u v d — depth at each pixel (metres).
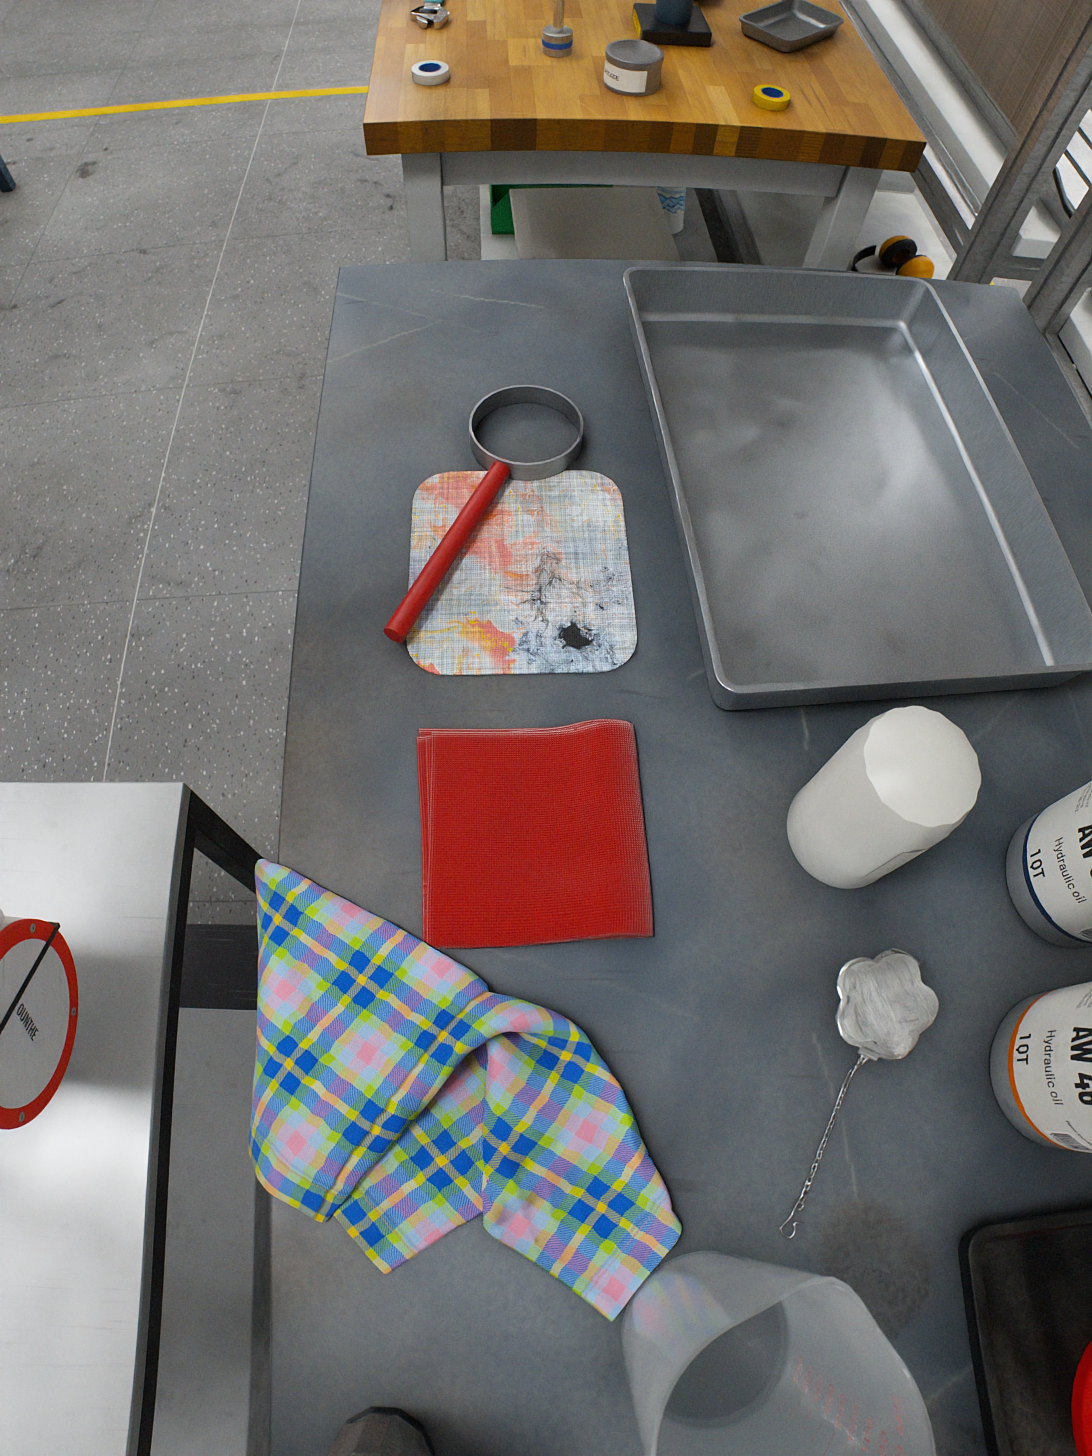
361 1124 0.411
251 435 1.757
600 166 0.970
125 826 0.605
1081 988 0.404
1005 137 0.958
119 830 0.603
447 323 0.700
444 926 0.477
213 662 1.515
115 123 2.385
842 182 0.987
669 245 1.436
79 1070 0.527
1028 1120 0.411
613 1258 0.402
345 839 0.502
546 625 0.567
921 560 0.604
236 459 1.727
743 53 0.975
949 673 0.507
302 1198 0.406
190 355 1.871
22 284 2.008
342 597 0.575
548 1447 0.363
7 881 0.582
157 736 1.448
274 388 1.821
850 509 0.622
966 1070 0.449
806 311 0.712
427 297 0.716
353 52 2.601
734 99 0.912
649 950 0.479
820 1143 0.432
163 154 2.291
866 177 0.971
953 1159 0.427
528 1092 0.423
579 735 0.525
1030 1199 0.417
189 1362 0.836
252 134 2.337
